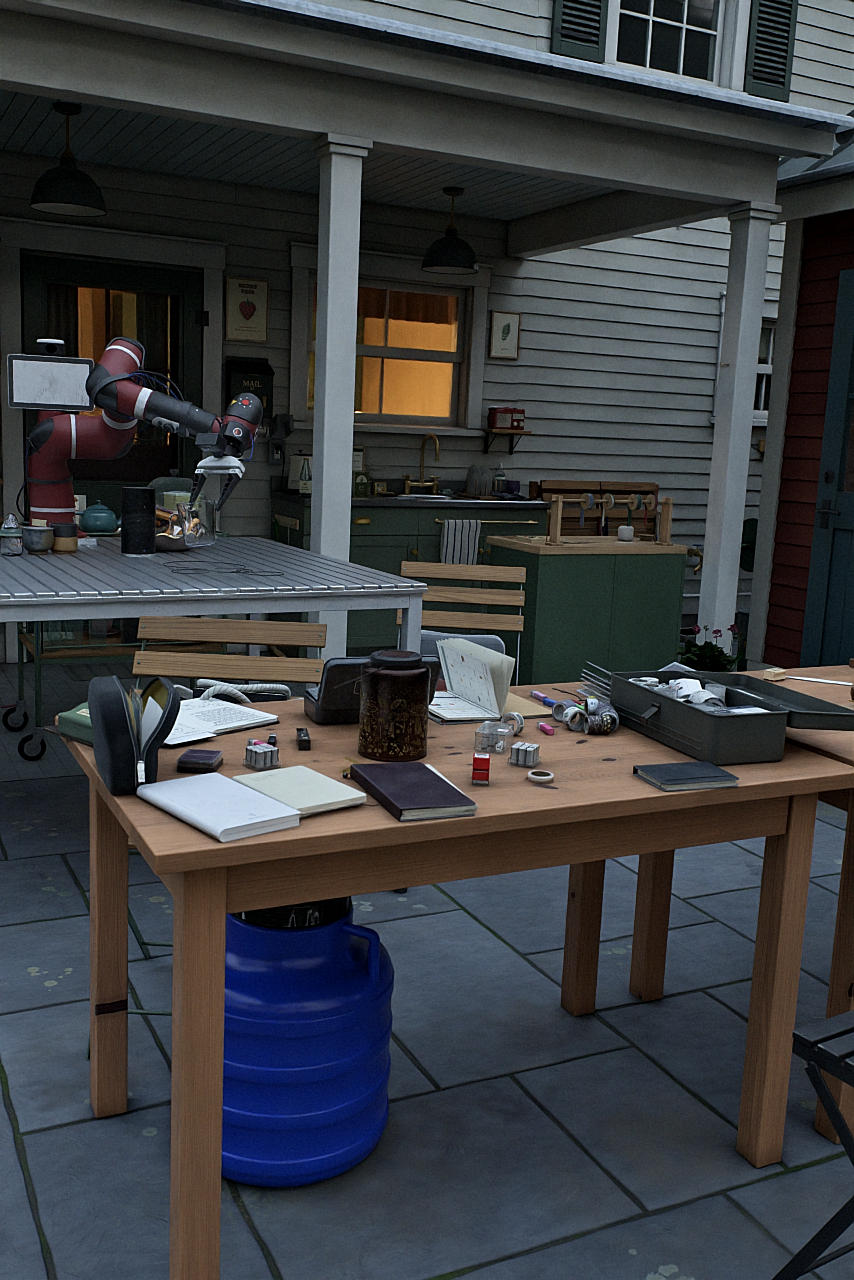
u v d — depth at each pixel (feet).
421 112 14.413
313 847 5.127
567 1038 8.373
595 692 8.037
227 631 8.778
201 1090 5.276
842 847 12.646
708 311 25.182
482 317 22.808
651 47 35.433
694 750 6.618
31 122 16.844
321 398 14.625
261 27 12.753
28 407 12.071
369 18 12.918
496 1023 8.534
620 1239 6.306
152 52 12.950
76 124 16.828
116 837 6.909
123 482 20.358
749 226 16.875
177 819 5.249
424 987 9.038
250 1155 6.478
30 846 11.610
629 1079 7.872
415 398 29.831
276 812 5.219
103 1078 7.136
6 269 18.923
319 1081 6.439
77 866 11.152
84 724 6.364
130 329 29.797
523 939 9.977
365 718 6.334
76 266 19.375
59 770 14.127
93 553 11.529
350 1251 6.123
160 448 21.054
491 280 22.838
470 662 7.471
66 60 12.590
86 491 20.061
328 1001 6.411
